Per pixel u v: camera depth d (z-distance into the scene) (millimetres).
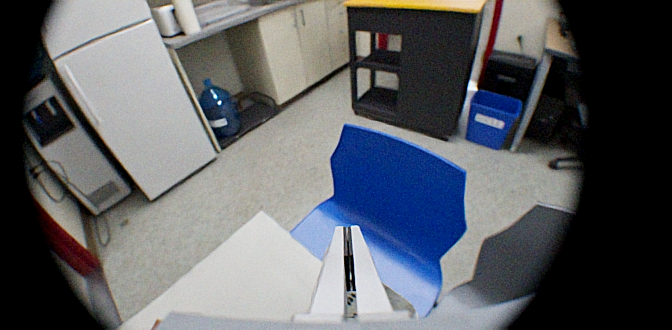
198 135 1713
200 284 462
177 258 1290
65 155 1339
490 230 1141
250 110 2362
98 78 1171
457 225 568
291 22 2018
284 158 1810
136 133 1406
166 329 55
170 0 1823
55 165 1306
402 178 664
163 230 1451
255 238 531
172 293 452
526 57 1626
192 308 426
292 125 2127
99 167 1516
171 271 1231
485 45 2006
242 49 2177
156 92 1416
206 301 434
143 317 414
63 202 1351
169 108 1505
